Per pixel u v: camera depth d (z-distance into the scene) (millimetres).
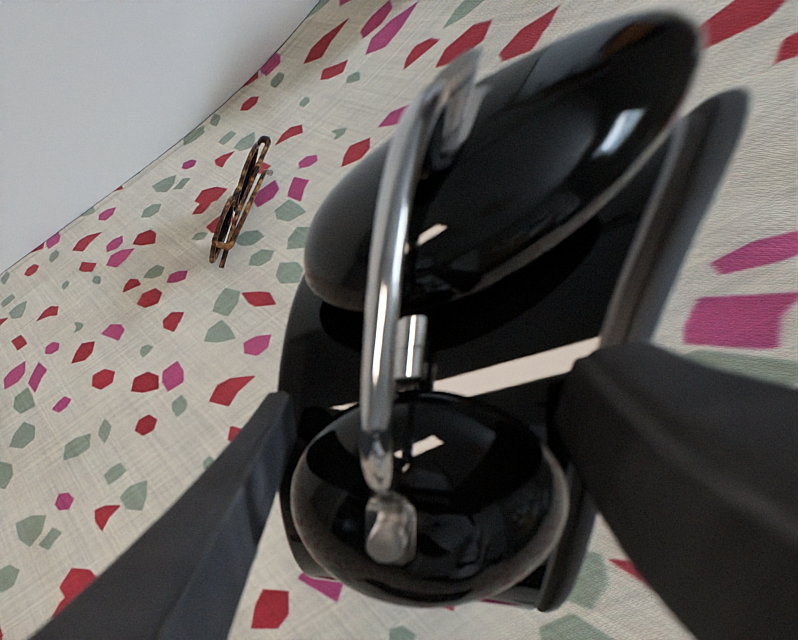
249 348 385
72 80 493
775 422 51
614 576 238
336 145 459
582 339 81
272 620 281
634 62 77
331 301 94
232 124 544
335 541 90
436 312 93
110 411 411
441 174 80
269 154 494
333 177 441
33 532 380
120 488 368
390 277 59
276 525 307
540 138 76
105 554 345
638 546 55
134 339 442
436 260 79
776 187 303
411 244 80
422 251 80
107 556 344
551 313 84
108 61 498
